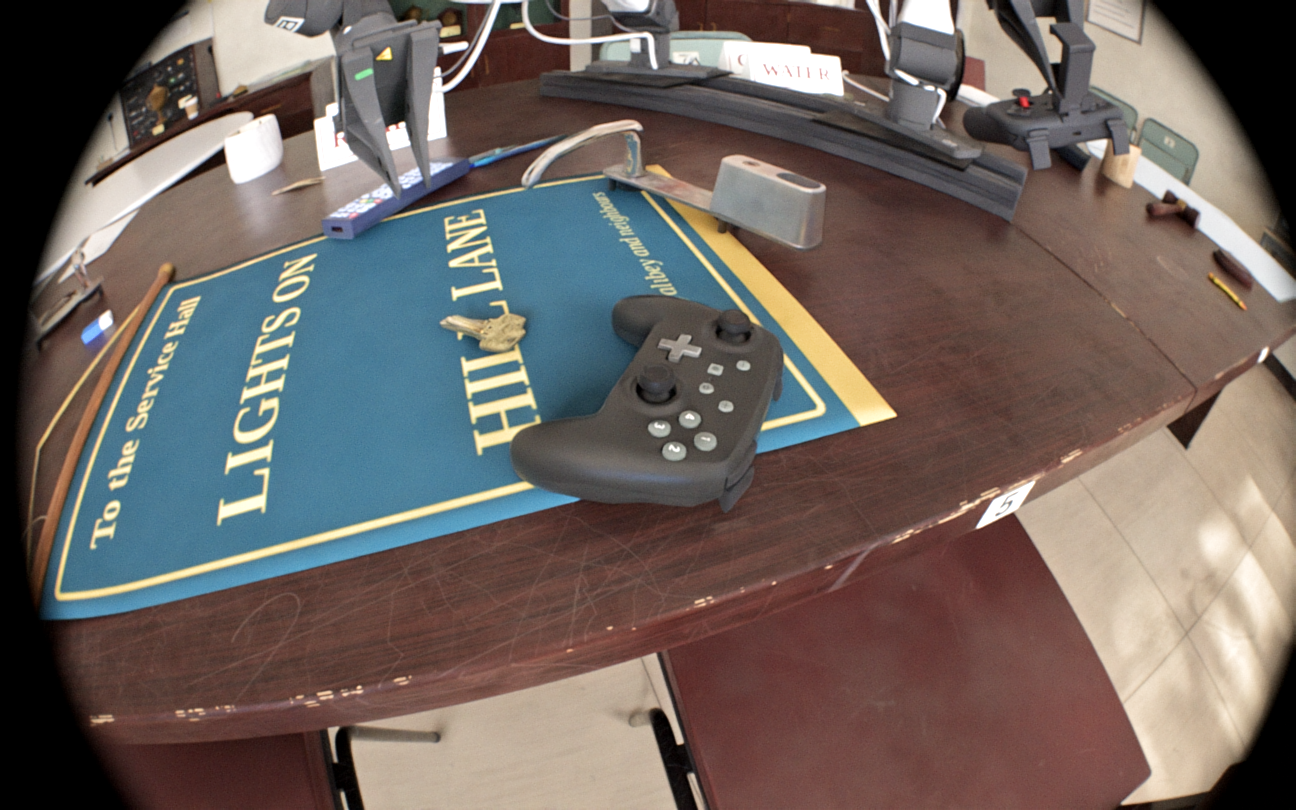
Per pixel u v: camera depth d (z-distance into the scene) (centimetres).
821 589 28.8
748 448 27.7
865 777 42.7
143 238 60.0
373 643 23.0
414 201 53.2
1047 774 40.6
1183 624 98.4
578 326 38.8
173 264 50.7
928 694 47.8
